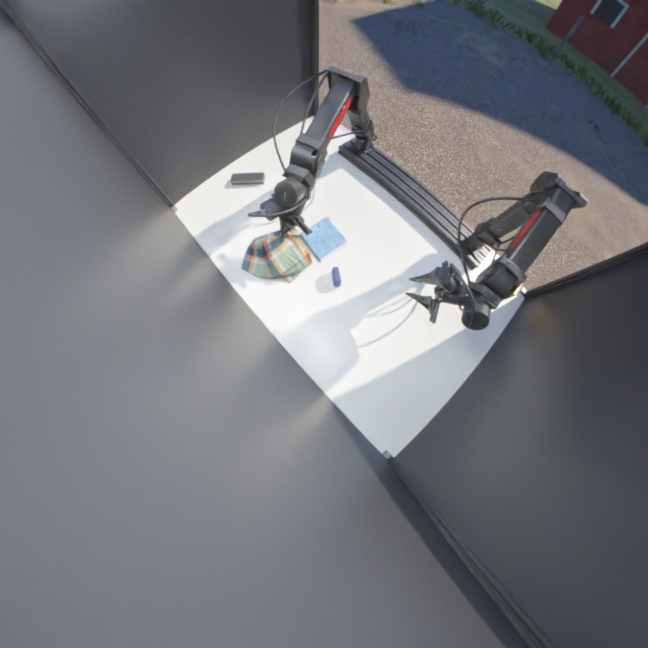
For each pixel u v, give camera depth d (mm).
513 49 2959
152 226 265
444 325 727
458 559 220
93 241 97
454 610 88
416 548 151
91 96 355
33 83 116
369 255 779
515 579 161
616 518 123
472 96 2317
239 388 146
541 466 266
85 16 207
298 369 575
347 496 144
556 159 2111
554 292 594
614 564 90
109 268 98
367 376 695
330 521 97
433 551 176
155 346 93
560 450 258
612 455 179
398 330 725
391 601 67
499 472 325
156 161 639
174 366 96
